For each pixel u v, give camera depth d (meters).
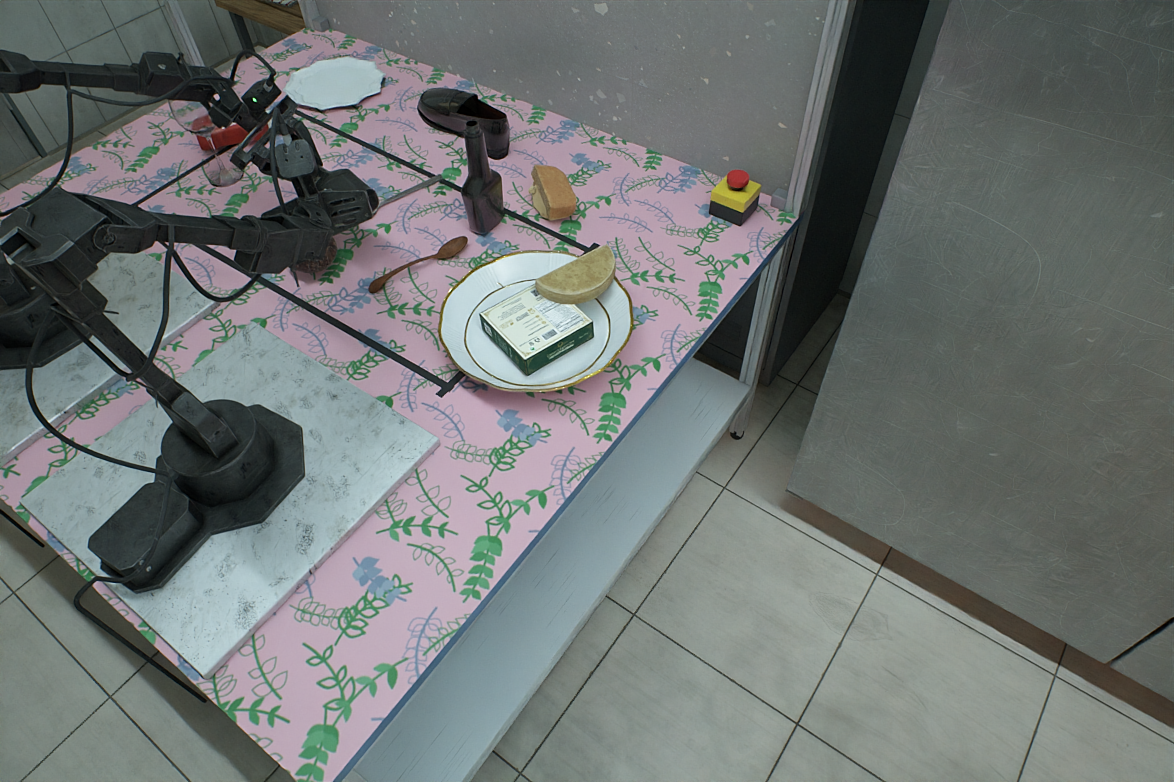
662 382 1.191
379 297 1.319
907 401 1.341
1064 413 1.162
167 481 0.978
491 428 1.141
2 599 1.753
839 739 1.533
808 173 1.353
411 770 1.303
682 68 1.398
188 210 1.481
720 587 1.741
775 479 1.916
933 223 1.088
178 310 1.287
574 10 1.453
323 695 0.903
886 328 1.264
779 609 1.706
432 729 1.344
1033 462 1.260
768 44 1.268
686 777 1.496
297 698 0.901
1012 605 1.528
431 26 1.710
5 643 1.688
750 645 1.657
